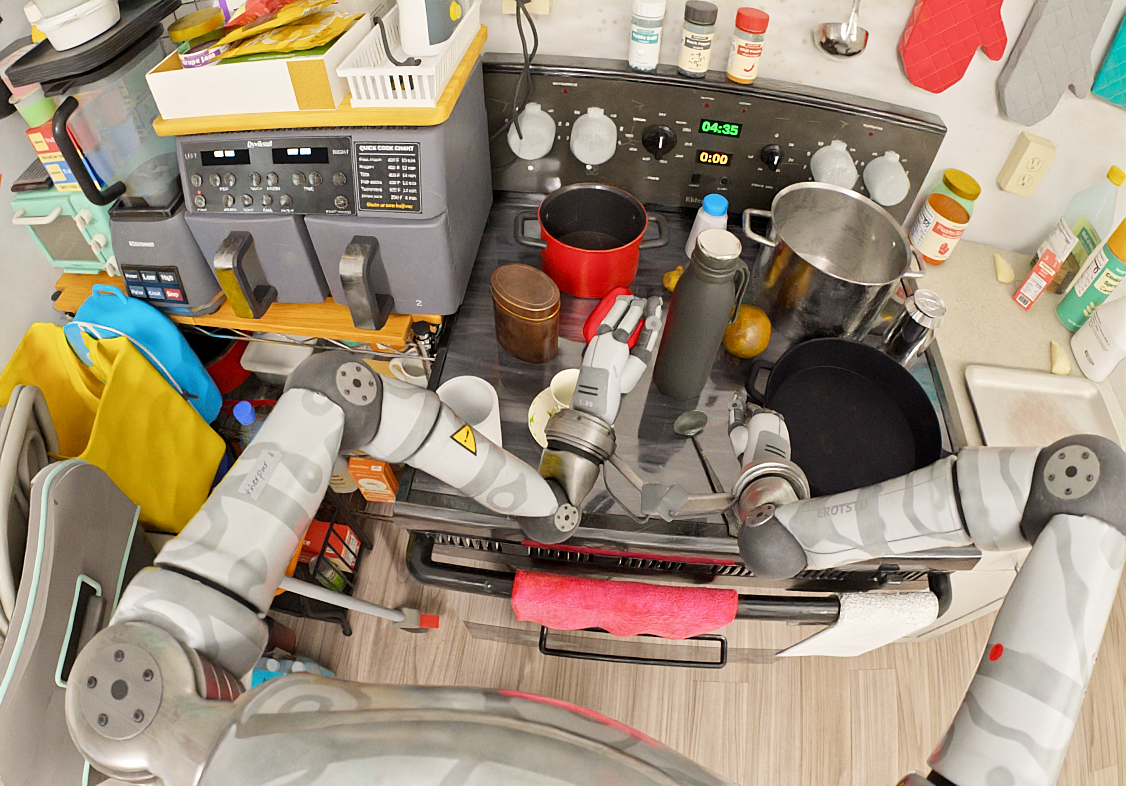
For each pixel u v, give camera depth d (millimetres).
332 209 680
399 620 1303
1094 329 755
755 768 1188
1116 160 753
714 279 601
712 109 821
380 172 649
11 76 504
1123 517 189
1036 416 734
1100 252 743
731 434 530
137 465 718
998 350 816
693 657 1253
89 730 184
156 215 738
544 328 747
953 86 761
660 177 937
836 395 760
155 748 186
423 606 1463
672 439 731
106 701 194
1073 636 178
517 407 761
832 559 342
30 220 738
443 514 670
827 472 690
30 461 543
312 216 693
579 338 829
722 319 641
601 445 496
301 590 1007
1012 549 256
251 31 540
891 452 704
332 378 367
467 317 854
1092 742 1060
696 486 691
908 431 722
